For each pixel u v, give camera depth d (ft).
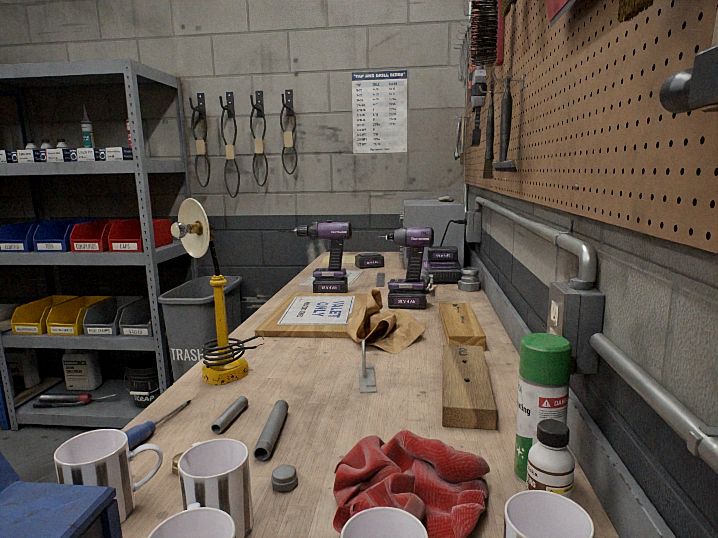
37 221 8.712
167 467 2.365
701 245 1.309
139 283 9.270
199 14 8.105
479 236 6.290
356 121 8.174
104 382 9.595
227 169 8.607
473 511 1.897
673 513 1.580
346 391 3.143
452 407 2.655
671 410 1.457
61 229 8.421
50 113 8.761
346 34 7.909
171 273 9.150
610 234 2.105
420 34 7.782
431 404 2.947
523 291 3.809
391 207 8.418
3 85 8.250
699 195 1.320
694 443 1.310
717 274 1.355
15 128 8.897
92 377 9.208
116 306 8.944
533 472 1.883
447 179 8.208
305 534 1.910
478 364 3.223
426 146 8.134
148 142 8.667
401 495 1.910
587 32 2.197
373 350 3.851
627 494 1.788
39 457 7.646
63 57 8.519
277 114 8.305
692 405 1.474
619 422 2.002
